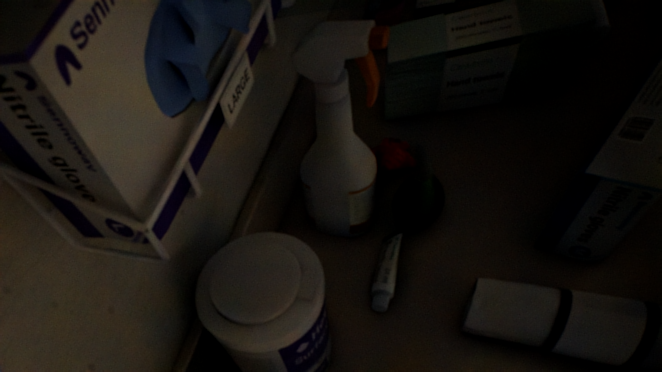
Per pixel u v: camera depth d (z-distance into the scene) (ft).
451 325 1.559
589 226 1.365
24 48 0.484
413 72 1.879
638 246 1.456
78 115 0.570
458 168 1.848
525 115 1.848
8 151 0.695
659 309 1.180
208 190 1.493
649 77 1.300
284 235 1.310
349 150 1.513
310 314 1.159
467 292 1.593
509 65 1.769
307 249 1.255
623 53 1.814
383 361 1.588
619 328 1.193
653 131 1.221
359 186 1.594
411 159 1.892
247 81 0.893
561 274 1.503
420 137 1.998
